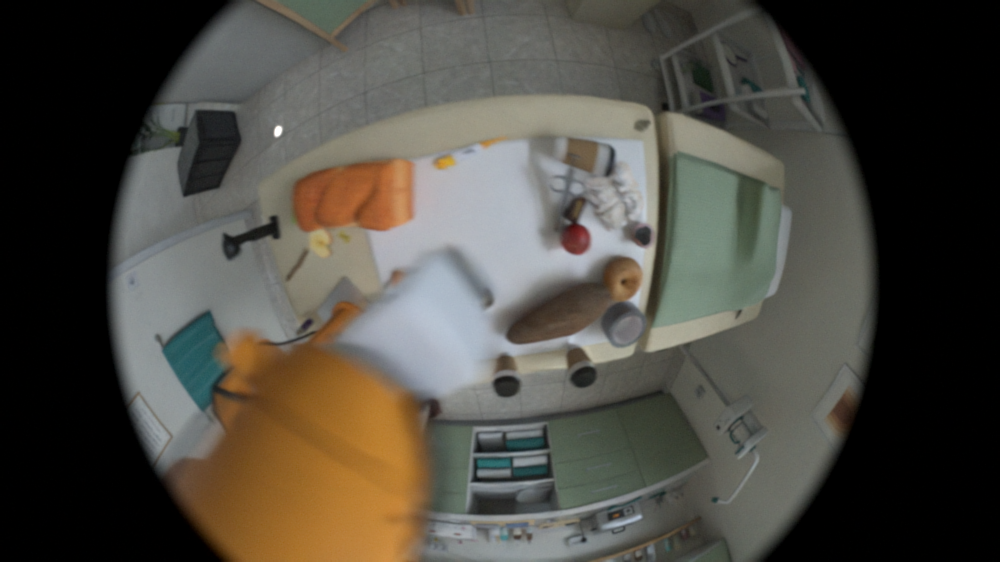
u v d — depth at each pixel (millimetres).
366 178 287
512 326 500
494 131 373
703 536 469
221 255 800
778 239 341
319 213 298
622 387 1617
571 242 402
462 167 401
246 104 673
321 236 449
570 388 1597
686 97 625
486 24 667
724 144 322
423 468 56
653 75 716
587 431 1453
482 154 390
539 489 1150
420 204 430
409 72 788
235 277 931
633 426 1374
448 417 1776
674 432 1186
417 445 61
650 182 395
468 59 769
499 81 824
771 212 307
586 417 1574
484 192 421
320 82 744
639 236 419
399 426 58
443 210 435
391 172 306
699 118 660
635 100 807
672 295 476
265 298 1219
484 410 1713
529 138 377
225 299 831
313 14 297
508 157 392
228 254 280
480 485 1194
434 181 412
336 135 907
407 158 393
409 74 793
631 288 454
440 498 53
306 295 525
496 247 465
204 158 550
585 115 350
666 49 606
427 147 385
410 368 83
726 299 480
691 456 942
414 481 52
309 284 511
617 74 753
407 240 461
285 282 511
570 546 875
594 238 451
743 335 814
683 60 522
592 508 882
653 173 386
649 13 484
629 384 1606
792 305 452
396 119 360
